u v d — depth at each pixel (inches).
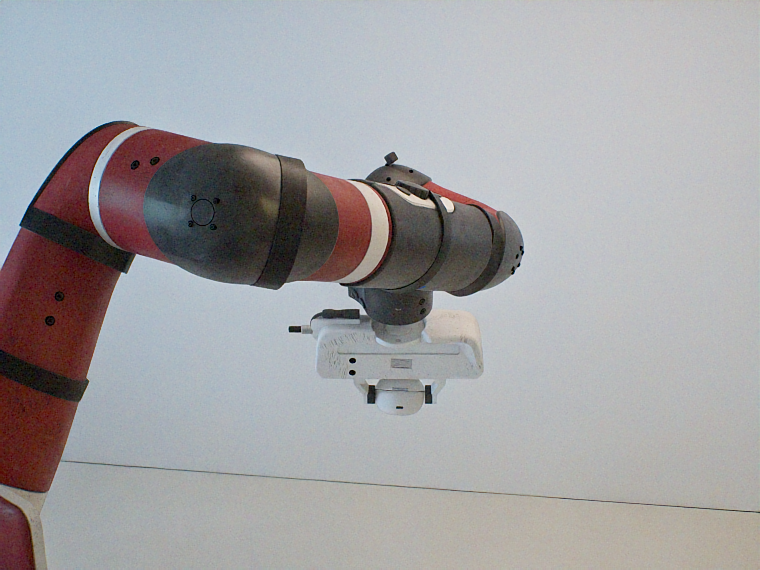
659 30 66.07
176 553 70.09
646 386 71.97
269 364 77.07
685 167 67.84
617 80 67.32
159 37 72.51
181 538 71.78
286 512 74.53
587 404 73.11
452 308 73.27
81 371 39.86
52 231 38.67
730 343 70.11
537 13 67.25
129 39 72.96
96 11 72.92
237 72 72.05
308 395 77.08
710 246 68.78
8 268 38.94
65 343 39.05
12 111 76.03
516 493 75.81
